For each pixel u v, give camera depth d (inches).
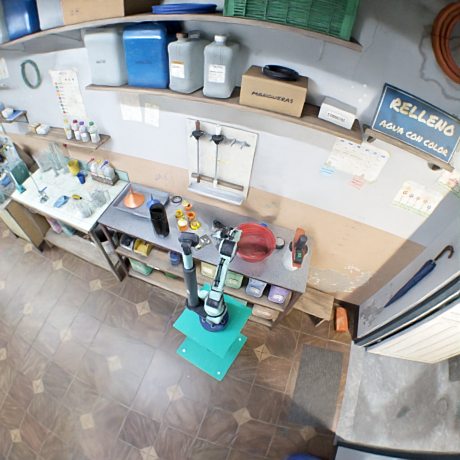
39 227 84.69
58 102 57.68
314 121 36.45
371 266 69.14
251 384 72.16
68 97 55.39
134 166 69.72
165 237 63.20
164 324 82.07
